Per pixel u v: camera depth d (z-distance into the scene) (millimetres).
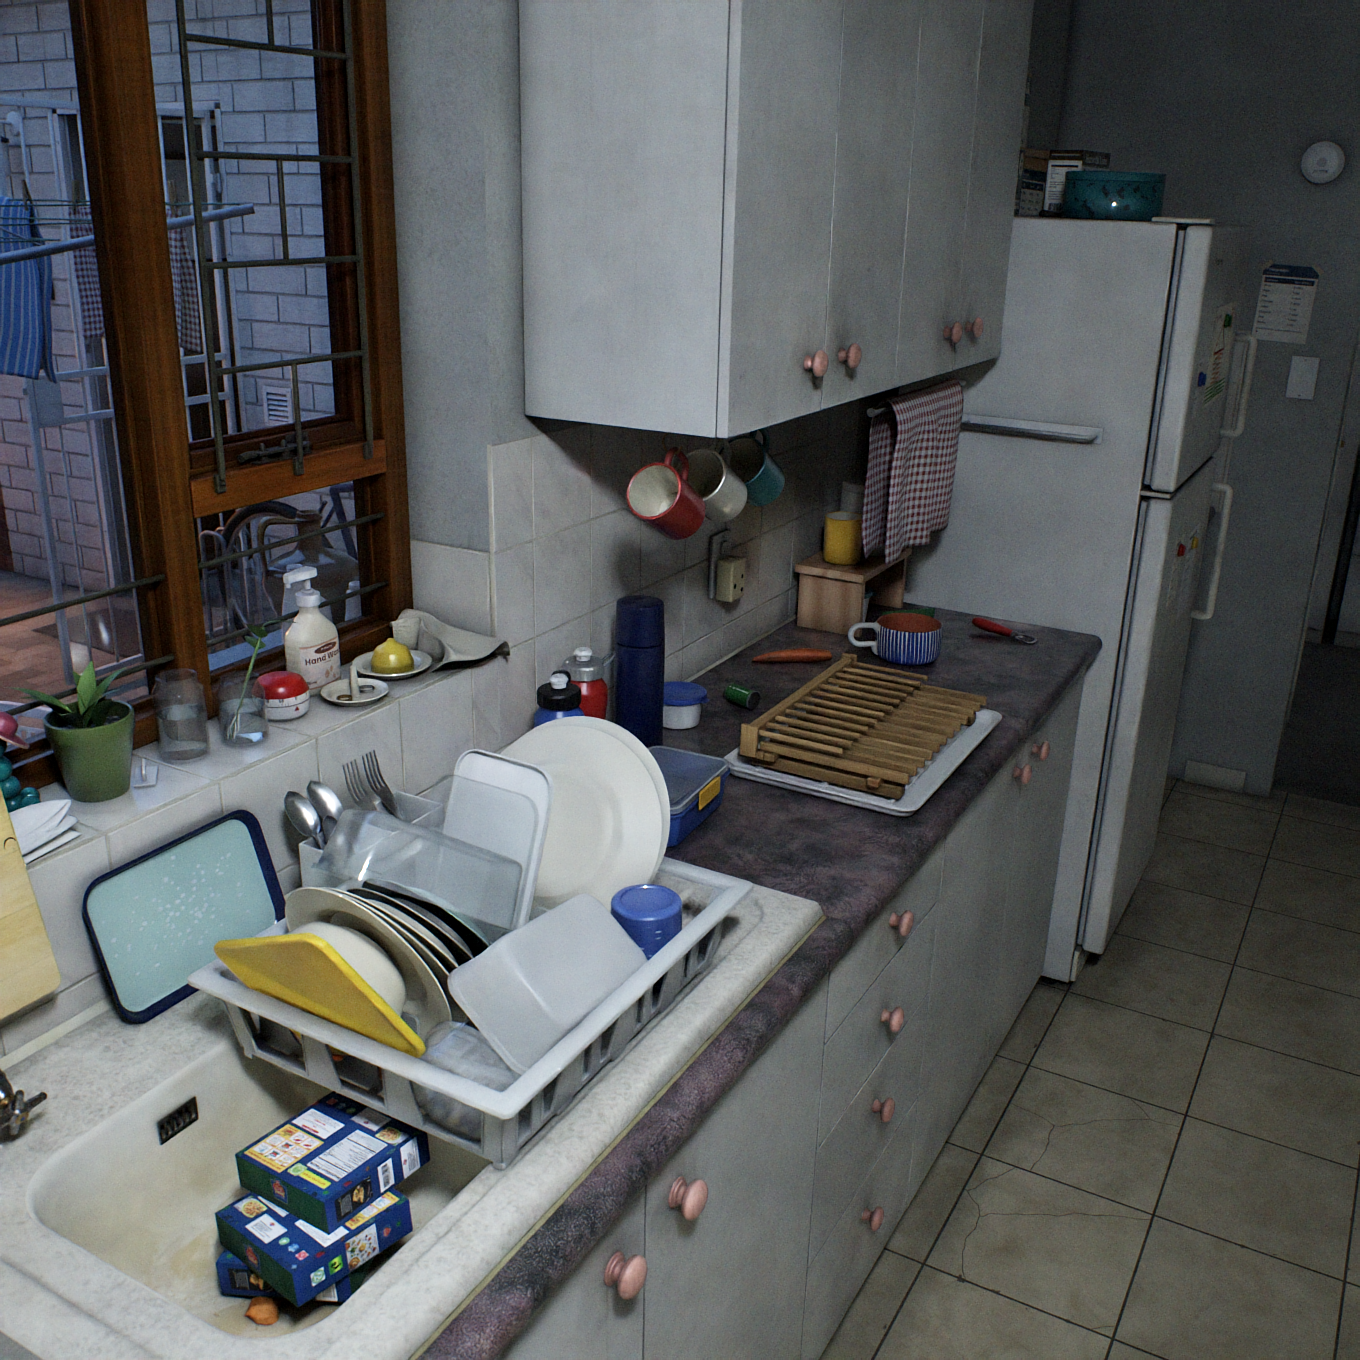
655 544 2239
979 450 2832
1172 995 3102
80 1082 1274
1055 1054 2879
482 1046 1345
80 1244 1215
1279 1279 2274
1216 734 4179
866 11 1820
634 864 1514
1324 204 3598
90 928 1326
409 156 1720
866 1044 1890
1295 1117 2688
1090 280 2618
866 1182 2039
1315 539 3866
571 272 1739
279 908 1536
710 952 1497
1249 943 3328
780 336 1778
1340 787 4240
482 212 1691
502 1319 1055
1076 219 2600
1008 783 2358
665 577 2295
